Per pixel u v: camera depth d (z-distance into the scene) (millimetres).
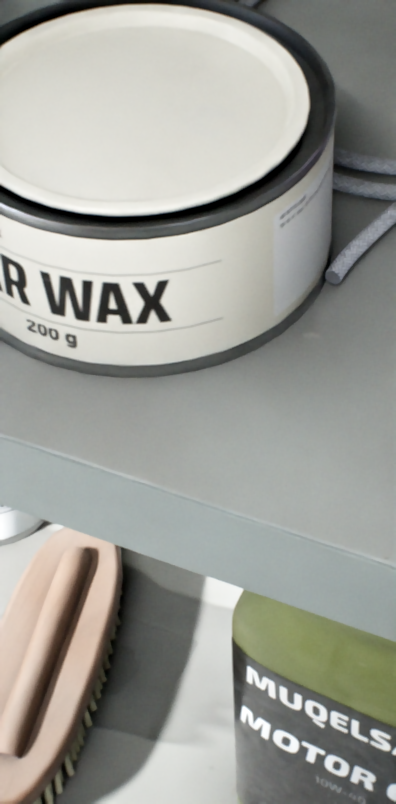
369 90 582
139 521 473
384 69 590
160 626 874
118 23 522
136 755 821
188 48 513
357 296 509
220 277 468
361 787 704
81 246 456
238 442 469
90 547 868
